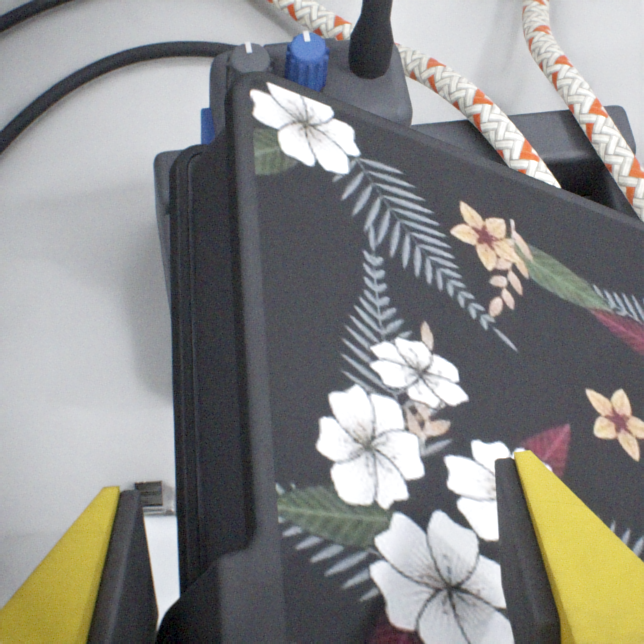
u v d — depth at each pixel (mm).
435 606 161
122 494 157
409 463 171
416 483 170
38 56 609
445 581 164
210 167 194
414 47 634
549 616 132
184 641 150
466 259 198
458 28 642
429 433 175
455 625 161
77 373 552
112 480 536
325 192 189
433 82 577
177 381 179
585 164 576
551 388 193
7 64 605
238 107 189
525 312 198
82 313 562
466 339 189
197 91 611
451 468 174
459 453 176
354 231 188
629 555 137
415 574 162
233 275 174
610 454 192
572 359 198
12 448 536
